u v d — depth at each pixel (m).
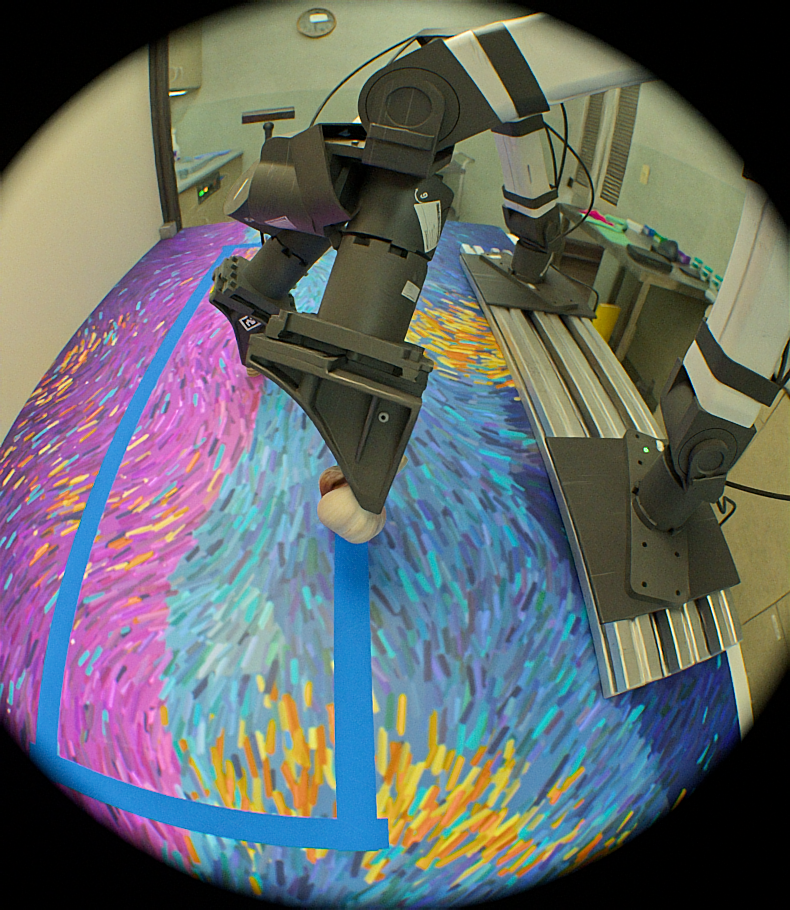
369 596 0.332
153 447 0.425
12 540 0.323
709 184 1.037
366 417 0.240
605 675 0.271
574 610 0.324
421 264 0.226
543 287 0.610
